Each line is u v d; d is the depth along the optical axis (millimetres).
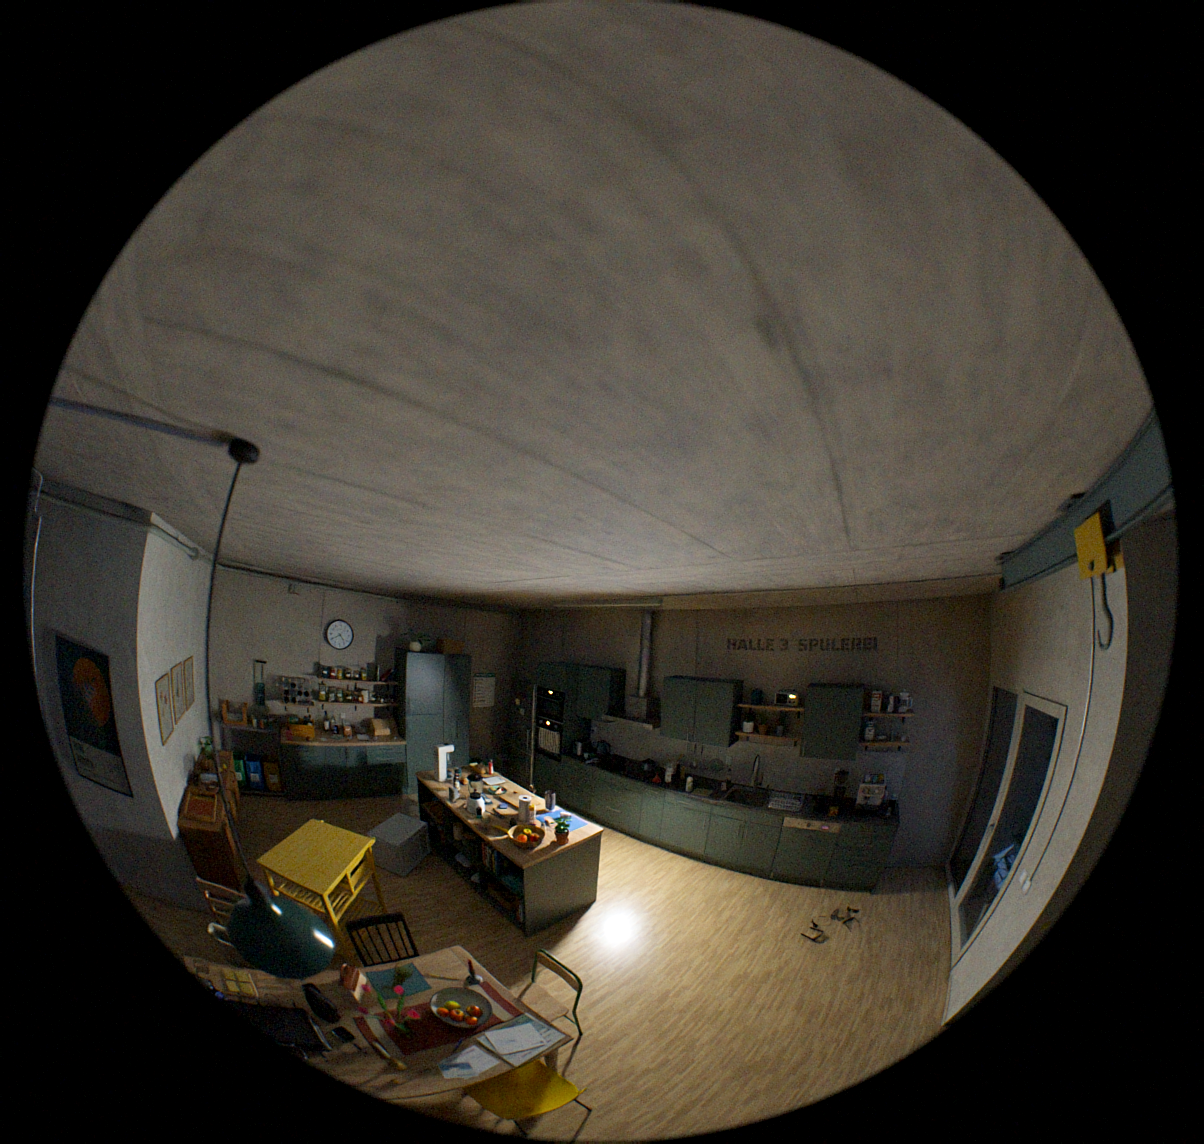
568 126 118
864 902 1652
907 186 82
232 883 815
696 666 4269
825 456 615
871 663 2920
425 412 560
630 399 528
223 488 796
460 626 5689
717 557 1569
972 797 1651
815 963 1126
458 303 326
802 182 138
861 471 642
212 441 482
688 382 472
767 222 196
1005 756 1551
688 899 2388
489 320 361
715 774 3770
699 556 1573
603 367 455
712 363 424
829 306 278
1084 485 275
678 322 358
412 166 131
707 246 243
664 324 364
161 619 1181
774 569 1743
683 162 150
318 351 354
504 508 1082
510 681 6343
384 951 1172
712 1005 974
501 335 390
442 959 949
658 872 2913
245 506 1011
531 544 1534
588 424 609
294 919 380
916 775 2257
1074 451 226
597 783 4163
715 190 175
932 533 925
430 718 4507
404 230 206
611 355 429
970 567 1298
